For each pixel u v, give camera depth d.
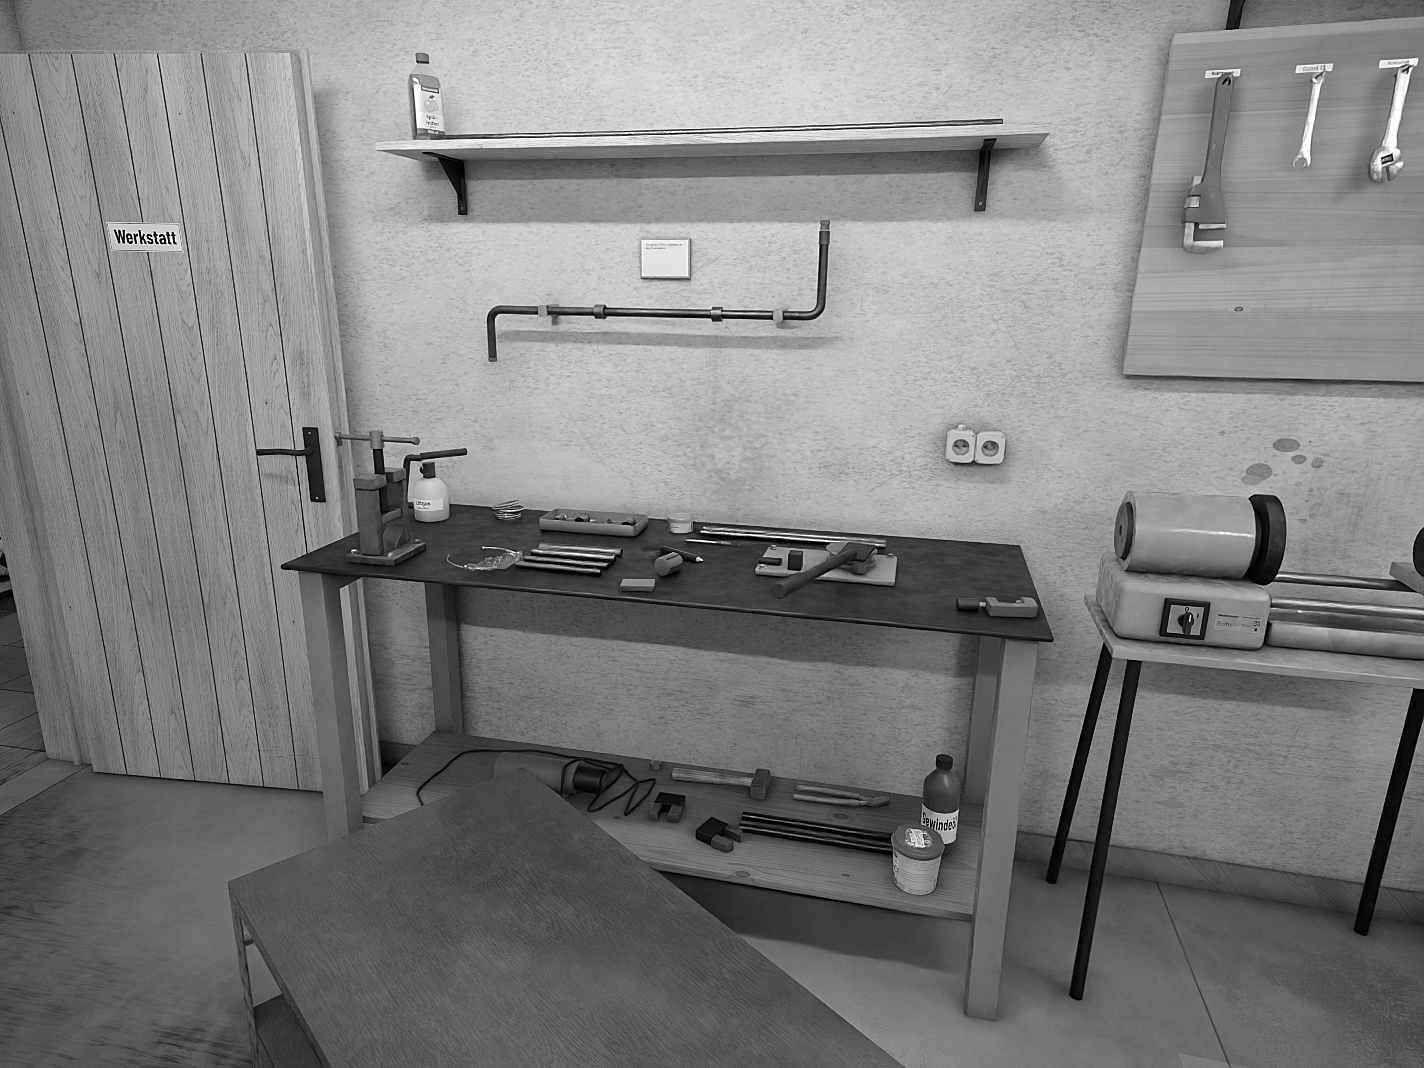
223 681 2.644
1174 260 1.943
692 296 2.246
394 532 2.070
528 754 2.537
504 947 1.468
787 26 2.036
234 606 2.569
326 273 2.307
